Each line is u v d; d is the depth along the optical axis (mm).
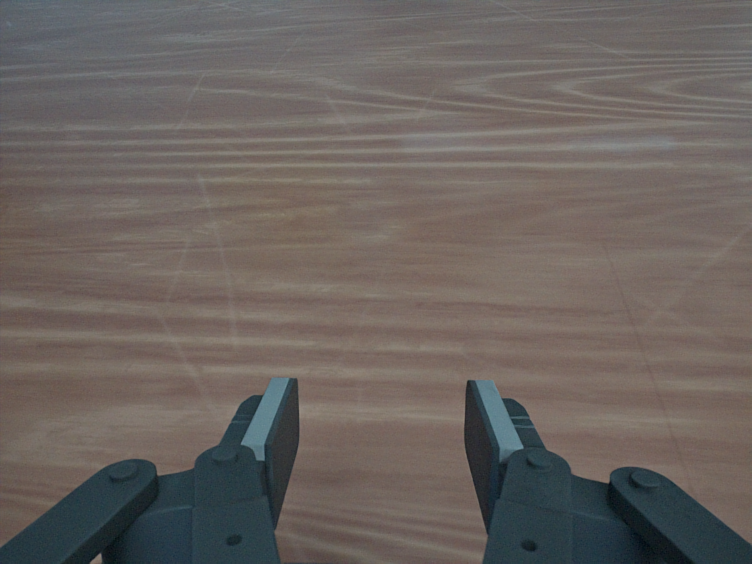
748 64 371
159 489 109
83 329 281
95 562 210
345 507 214
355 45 435
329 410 240
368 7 473
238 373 257
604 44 403
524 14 441
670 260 274
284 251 303
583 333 253
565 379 239
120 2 527
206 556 78
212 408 246
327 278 288
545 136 343
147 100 413
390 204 318
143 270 303
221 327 274
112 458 236
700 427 221
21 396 260
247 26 472
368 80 402
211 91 412
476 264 284
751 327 247
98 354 271
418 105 377
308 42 445
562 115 355
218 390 252
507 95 374
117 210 337
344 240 304
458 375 245
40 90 437
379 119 371
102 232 326
